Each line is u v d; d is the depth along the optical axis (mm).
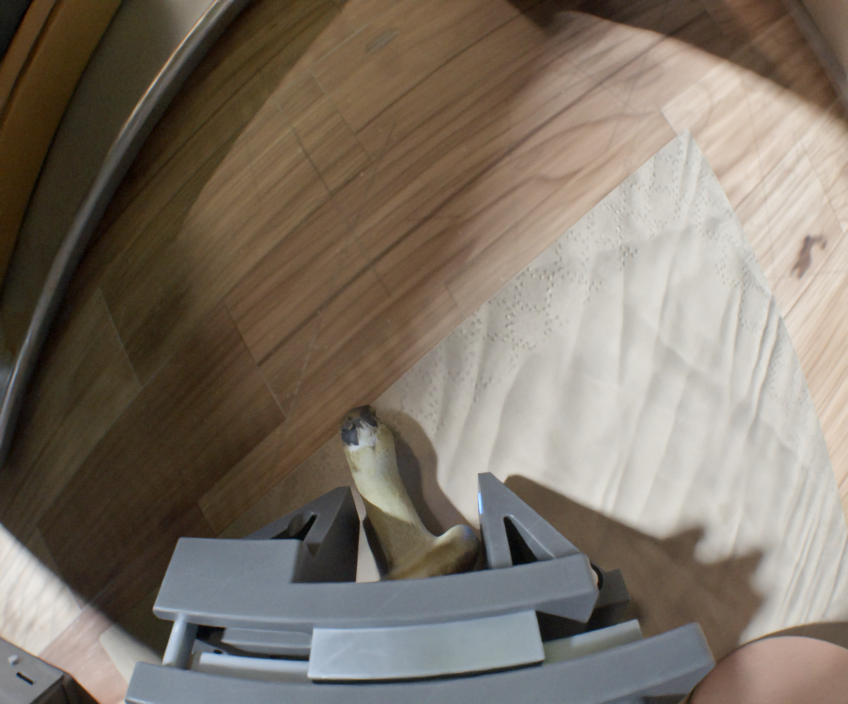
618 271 130
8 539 139
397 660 58
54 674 132
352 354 133
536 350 131
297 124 133
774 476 129
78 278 136
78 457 136
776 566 129
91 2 115
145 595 136
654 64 130
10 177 116
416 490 132
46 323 125
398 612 63
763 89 128
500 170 131
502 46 131
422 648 60
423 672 57
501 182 131
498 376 131
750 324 129
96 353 136
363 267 133
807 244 128
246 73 133
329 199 133
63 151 132
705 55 129
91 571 137
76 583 137
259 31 133
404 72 132
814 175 128
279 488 133
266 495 133
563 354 131
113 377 135
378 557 133
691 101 129
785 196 129
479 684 52
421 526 117
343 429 117
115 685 137
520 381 131
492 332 131
